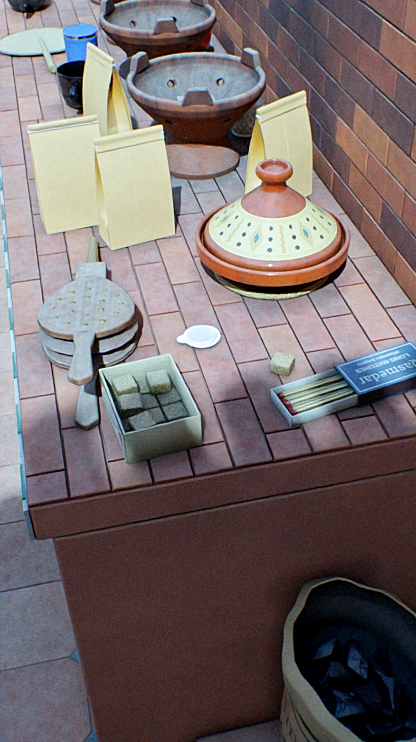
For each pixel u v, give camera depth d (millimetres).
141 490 1020
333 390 1120
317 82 1552
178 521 1071
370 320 1263
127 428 1058
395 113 1240
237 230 1283
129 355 1207
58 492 1007
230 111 1521
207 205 1558
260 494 1075
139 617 1182
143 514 1048
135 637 1210
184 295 1328
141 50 1874
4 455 2188
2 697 1659
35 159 1416
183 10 2002
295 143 1492
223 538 1114
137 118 1886
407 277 1293
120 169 1374
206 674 1316
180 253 1428
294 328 1253
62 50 2230
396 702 1127
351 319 1267
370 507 1144
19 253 1441
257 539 1132
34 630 1777
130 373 1125
